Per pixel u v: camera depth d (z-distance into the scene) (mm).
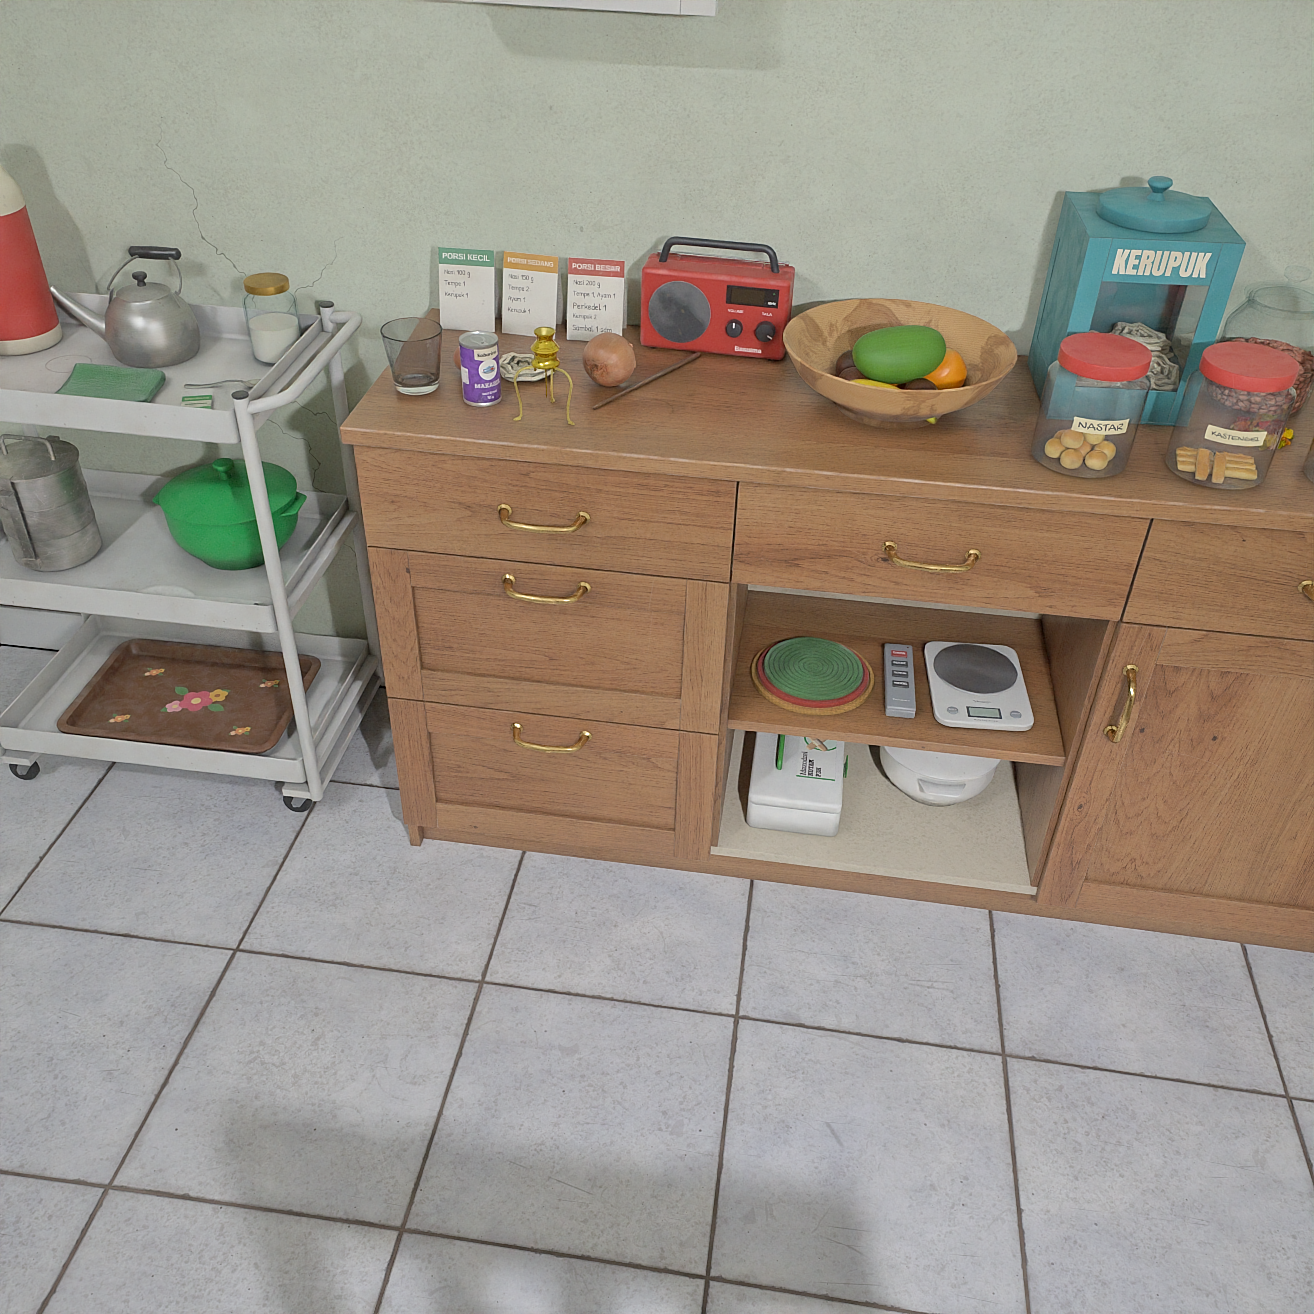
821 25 1715
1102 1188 1718
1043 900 2020
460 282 1919
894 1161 1739
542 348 1648
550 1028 1897
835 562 1702
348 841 2198
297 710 2064
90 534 2108
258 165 1944
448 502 1735
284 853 2173
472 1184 1697
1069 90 1719
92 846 2177
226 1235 1637
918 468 1624
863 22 1706
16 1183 1689
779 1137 1763
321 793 2186
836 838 2109
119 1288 1583
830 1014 1931
